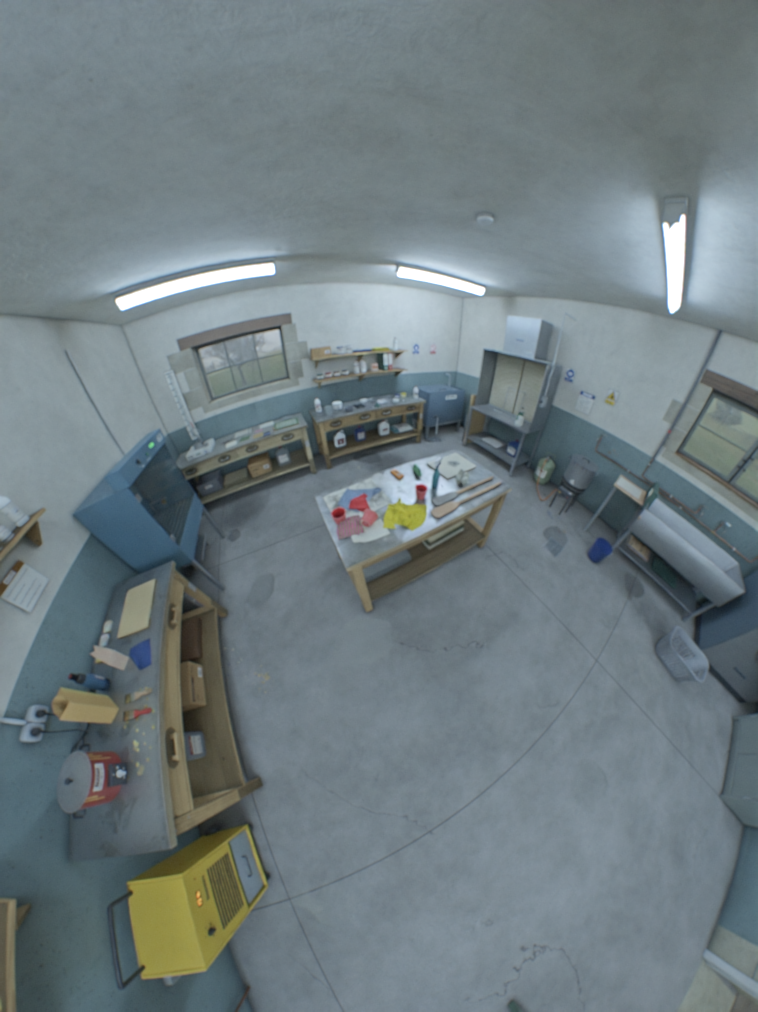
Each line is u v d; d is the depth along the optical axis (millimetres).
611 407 2113
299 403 3320
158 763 316
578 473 2469
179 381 2038
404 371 3930
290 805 631
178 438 2441
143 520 1084
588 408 2416
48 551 459
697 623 1195
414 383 4208
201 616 1465
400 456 3964
